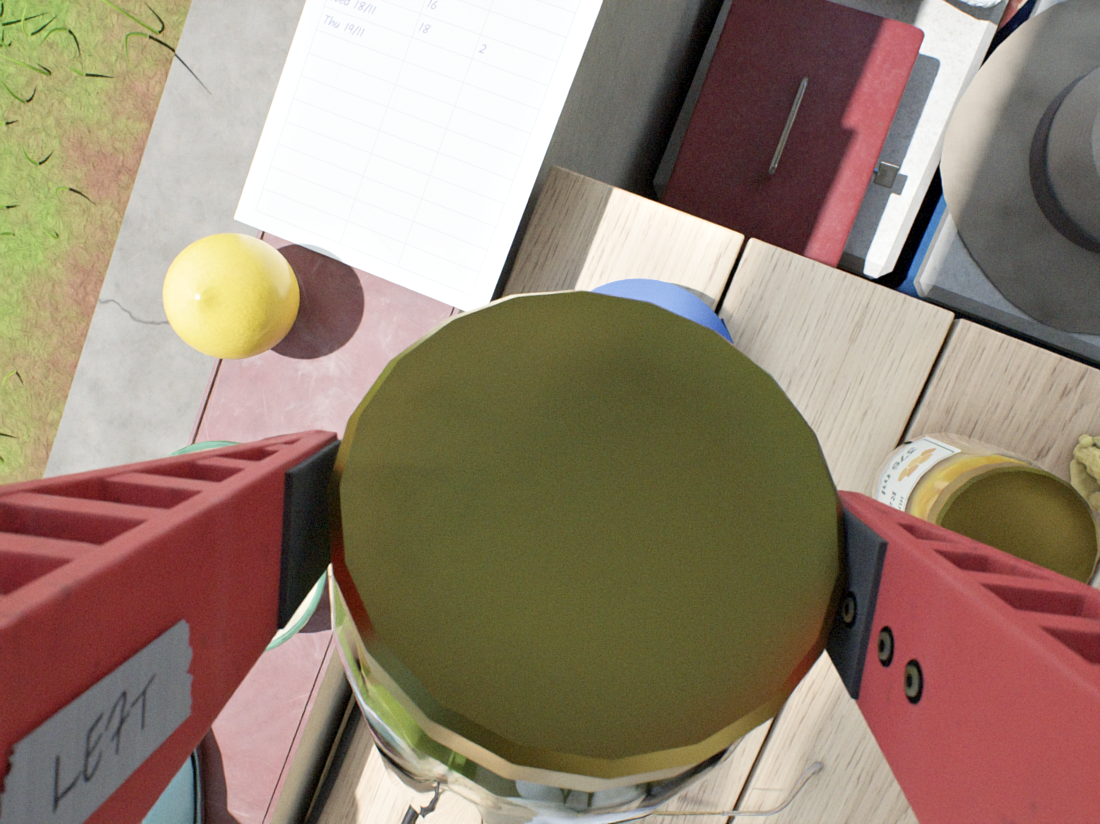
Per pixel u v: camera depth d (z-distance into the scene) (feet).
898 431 1.590
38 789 0.188
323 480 0.385
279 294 1.348
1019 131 2.742
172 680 0.252
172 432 4.648
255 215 1.515
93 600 0.205
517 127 1.430
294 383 1.536
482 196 1.448
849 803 1.655
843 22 2.625
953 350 1.564
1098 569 1.560
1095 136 2.444
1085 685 0.205
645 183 3.582
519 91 1.425
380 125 1.467
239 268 1.303
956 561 0.321
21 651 0.179
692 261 1.627
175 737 0.262
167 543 0.242
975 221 2.843
